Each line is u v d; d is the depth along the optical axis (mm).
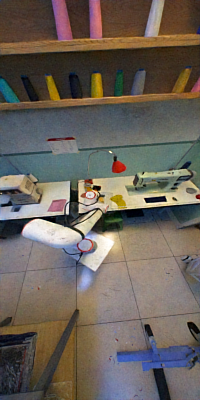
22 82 532
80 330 1007
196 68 540
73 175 1195
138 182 945
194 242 1457
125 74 538
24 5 371
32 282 1243
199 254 1366
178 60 512
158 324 1014
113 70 522
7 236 1594
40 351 837
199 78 551
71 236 442
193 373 850
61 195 1113
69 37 406
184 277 1227
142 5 389
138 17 408
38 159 962
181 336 966
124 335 980
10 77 514
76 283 1224
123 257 1373
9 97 537
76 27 415
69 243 436
